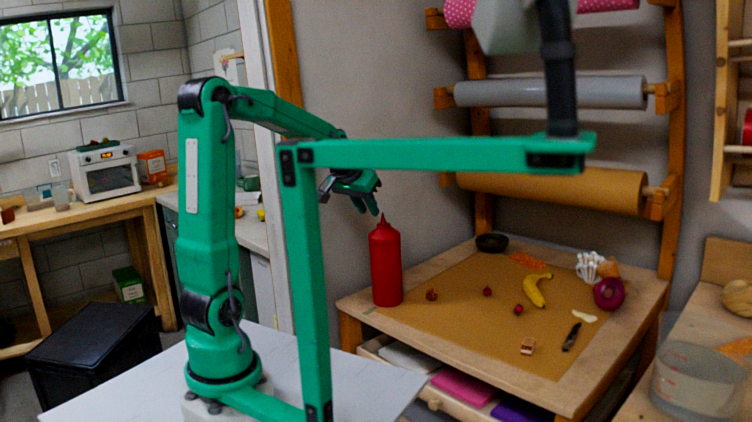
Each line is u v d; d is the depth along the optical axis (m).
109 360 1.987
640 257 0.990
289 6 1.117
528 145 0.351
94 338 2.111
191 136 0.748
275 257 1.284
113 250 3.336
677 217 0.839
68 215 2.578
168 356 1.024
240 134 2.982
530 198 1.093
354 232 1.286
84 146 3.039
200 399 0.787
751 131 0.627
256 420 0.746
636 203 0.809
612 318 0.817
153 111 3.386
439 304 1.091
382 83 1.288
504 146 0.378
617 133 1.026
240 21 1.208
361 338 1.216
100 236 3.286
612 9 0.809
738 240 0.756
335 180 1.009
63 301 3.199
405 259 1.391
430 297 1.110
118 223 3.337
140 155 3.139
